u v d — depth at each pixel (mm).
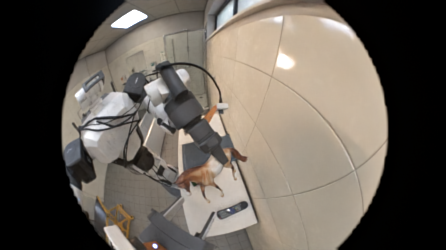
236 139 639
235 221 393
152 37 978
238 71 401
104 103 123
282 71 171
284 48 132
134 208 653
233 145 735
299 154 172
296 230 114
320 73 82
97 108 88
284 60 151
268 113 273
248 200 492
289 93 175
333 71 54
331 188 71
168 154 1469
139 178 1055
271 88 231
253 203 475
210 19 789
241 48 306
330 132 91
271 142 282
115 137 163
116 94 160
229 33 348
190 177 176
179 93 158
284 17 67
